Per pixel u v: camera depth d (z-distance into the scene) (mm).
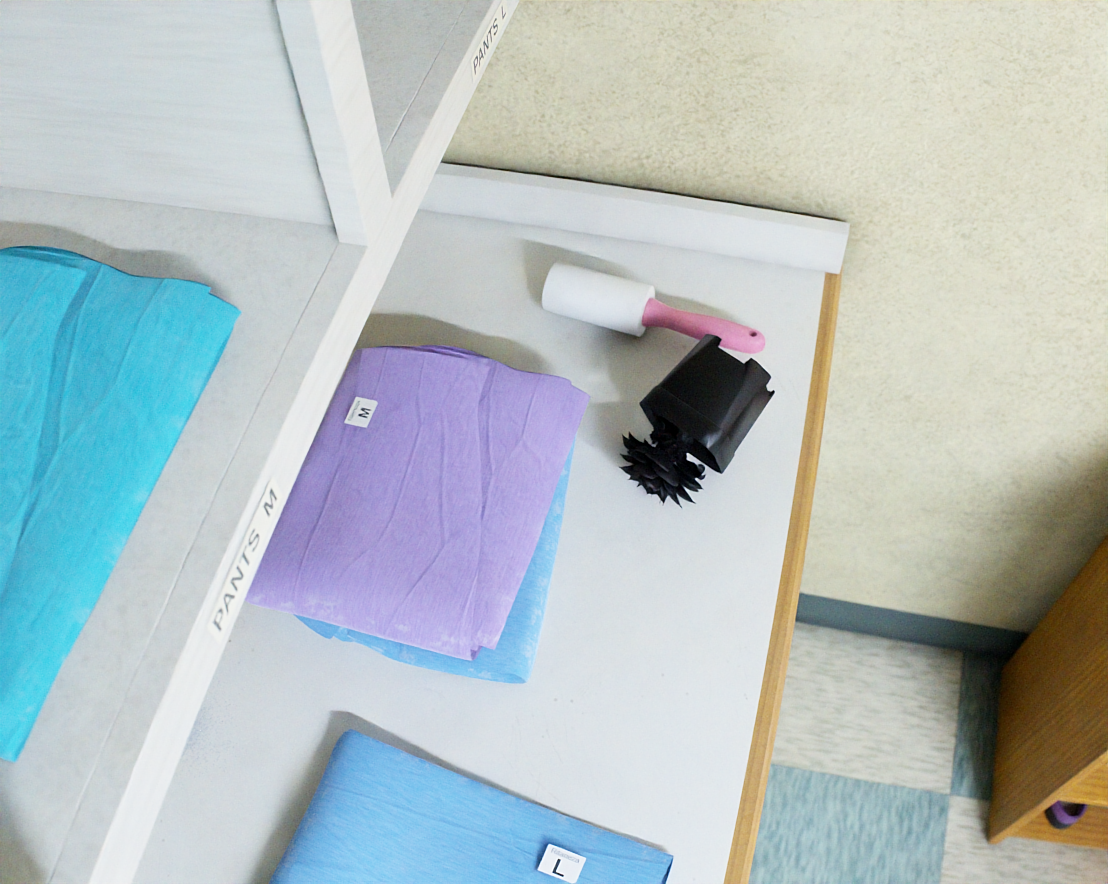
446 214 1202
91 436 516
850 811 1672
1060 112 918
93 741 443
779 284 1124
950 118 961
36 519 490
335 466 960
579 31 991
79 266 571
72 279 562
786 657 894
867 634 1845
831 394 1343
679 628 912
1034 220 1030
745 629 908
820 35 927
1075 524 1436
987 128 957
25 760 438
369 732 870
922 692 1780
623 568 946
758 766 839
